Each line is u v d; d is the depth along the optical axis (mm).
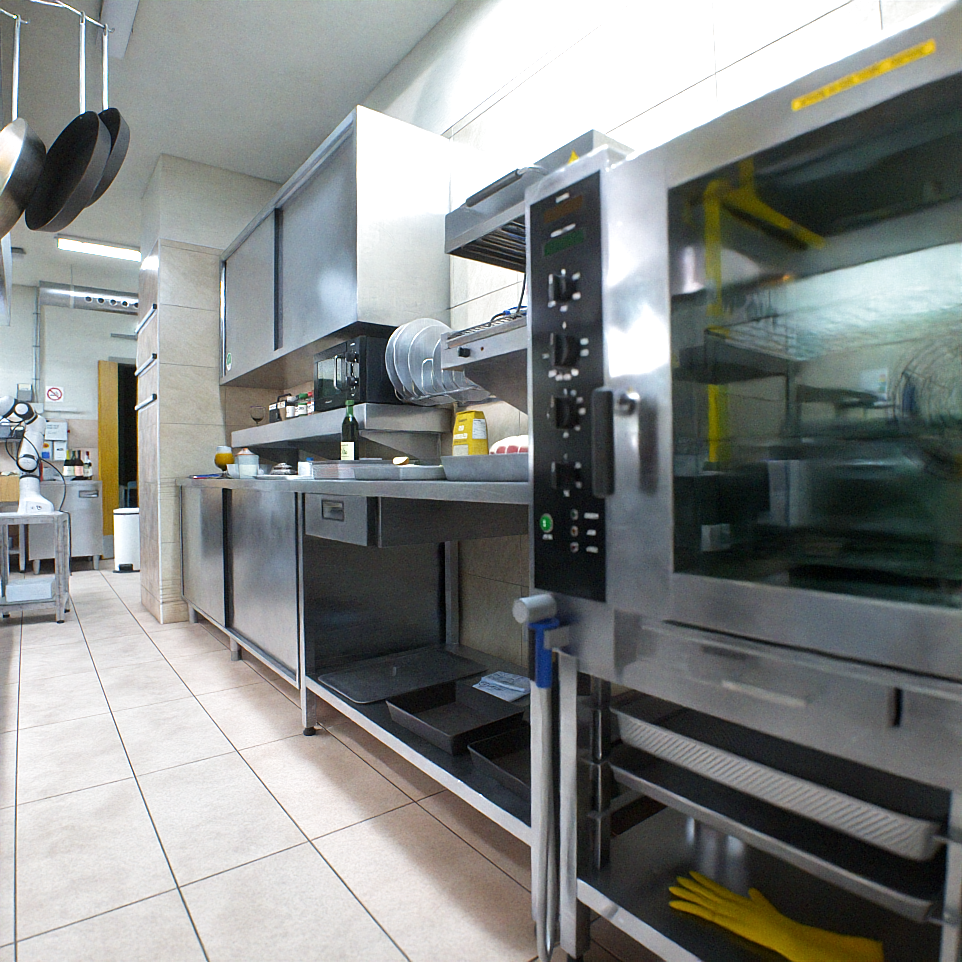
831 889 1000
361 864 1390
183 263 3761
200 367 3828
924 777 641
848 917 930
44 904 1216
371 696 1873
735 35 1519
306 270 2797
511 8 2237
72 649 3122
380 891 1295
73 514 5648
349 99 3204
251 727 2170
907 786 872
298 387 3944
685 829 1201
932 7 1166
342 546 2253
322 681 2006
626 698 1104
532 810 1163
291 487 2111
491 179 2332
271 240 3124
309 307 2769
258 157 3786
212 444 3874
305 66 2918
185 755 1940
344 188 2471
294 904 1250
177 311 3742
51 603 3651
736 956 863
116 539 5680
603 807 1087
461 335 1755
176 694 2493
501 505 1991
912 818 683
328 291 2599
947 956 651
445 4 2529
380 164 2351
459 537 1887
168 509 3711
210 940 1139
